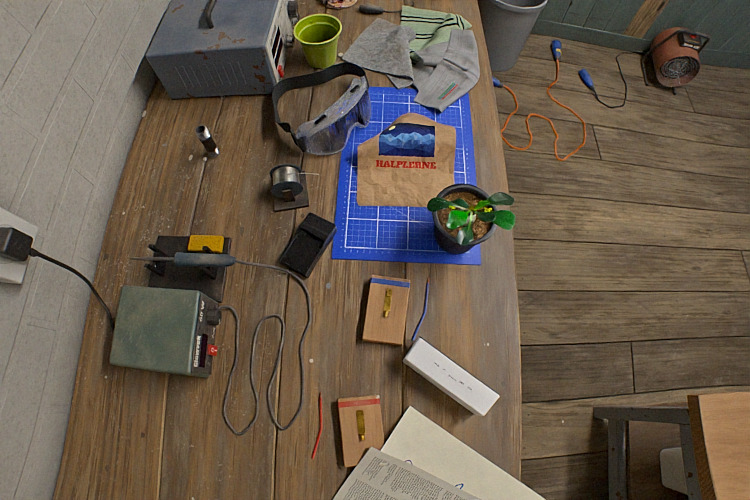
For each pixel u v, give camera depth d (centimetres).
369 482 51.9
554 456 133.6
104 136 62.7
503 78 190.1
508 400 56.6
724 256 159.6
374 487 51.8
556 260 157.6
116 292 61.0
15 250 39.7
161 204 66.6
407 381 57.6
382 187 67.3
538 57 197.0
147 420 54.3
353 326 60.2
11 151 43.4
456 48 77.0
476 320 60.7
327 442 54.4
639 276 155.7
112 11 59.6
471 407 51.4
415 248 64.2
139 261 63.0
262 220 65.7
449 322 60.6
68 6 50.2
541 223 163.1
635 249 159.9
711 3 169.1
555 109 184.4
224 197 67.1
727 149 181.8
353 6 84.4
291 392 56.7
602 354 144.6
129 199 66.9
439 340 59.6
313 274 62.8
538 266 156.6
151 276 61.3
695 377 140.5
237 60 64.8
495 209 57.6
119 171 68.6
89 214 60.4
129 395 55.4
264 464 53.0
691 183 173.0
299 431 54.8
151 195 67.2
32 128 46.3
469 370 58.1
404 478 52.3
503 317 60.9
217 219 65.7
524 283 154.2
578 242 160.7
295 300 61.3
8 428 43.6
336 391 56.9
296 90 75.1
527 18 155.9
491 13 158.6
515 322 60.6
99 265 62.5
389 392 57.0
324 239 62.3
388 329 58.3
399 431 54.1
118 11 61.2
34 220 47.9
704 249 160.7
